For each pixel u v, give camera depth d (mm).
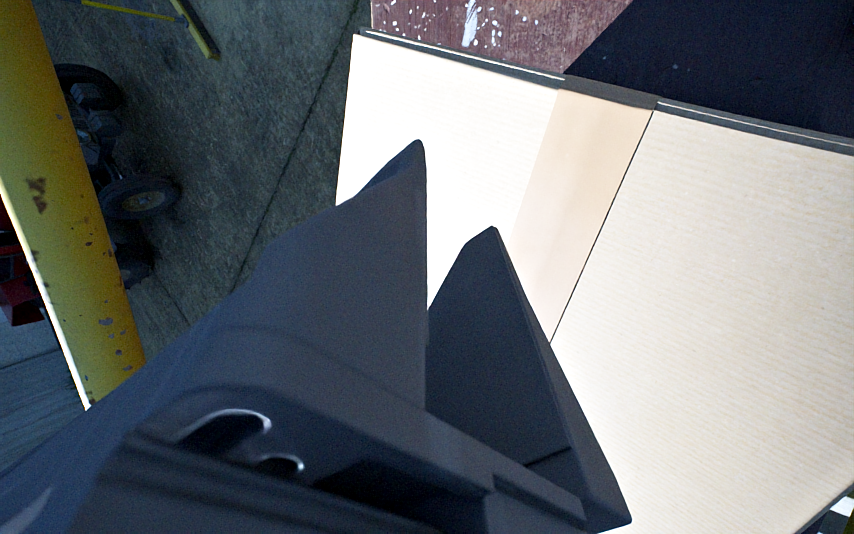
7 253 3463
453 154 156
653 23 311
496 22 374
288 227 3008
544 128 133
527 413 78
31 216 283
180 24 3000
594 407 151
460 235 165
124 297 340
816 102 275
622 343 138
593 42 336
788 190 103
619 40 326
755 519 130
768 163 103
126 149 4149
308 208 2812
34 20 268
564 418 74
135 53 3476
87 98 3157
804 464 118
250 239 3353
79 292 308
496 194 150
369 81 170
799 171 101
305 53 2401
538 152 136
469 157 152
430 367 102
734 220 111
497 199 150
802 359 111
